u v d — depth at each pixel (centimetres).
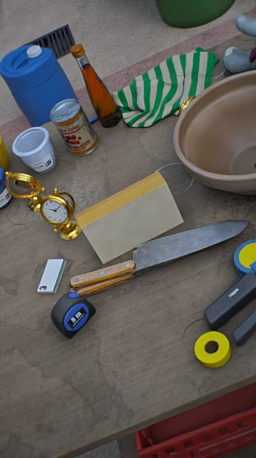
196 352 103.0
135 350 109.4
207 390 100.3
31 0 391.7
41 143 148.6
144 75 155.3
